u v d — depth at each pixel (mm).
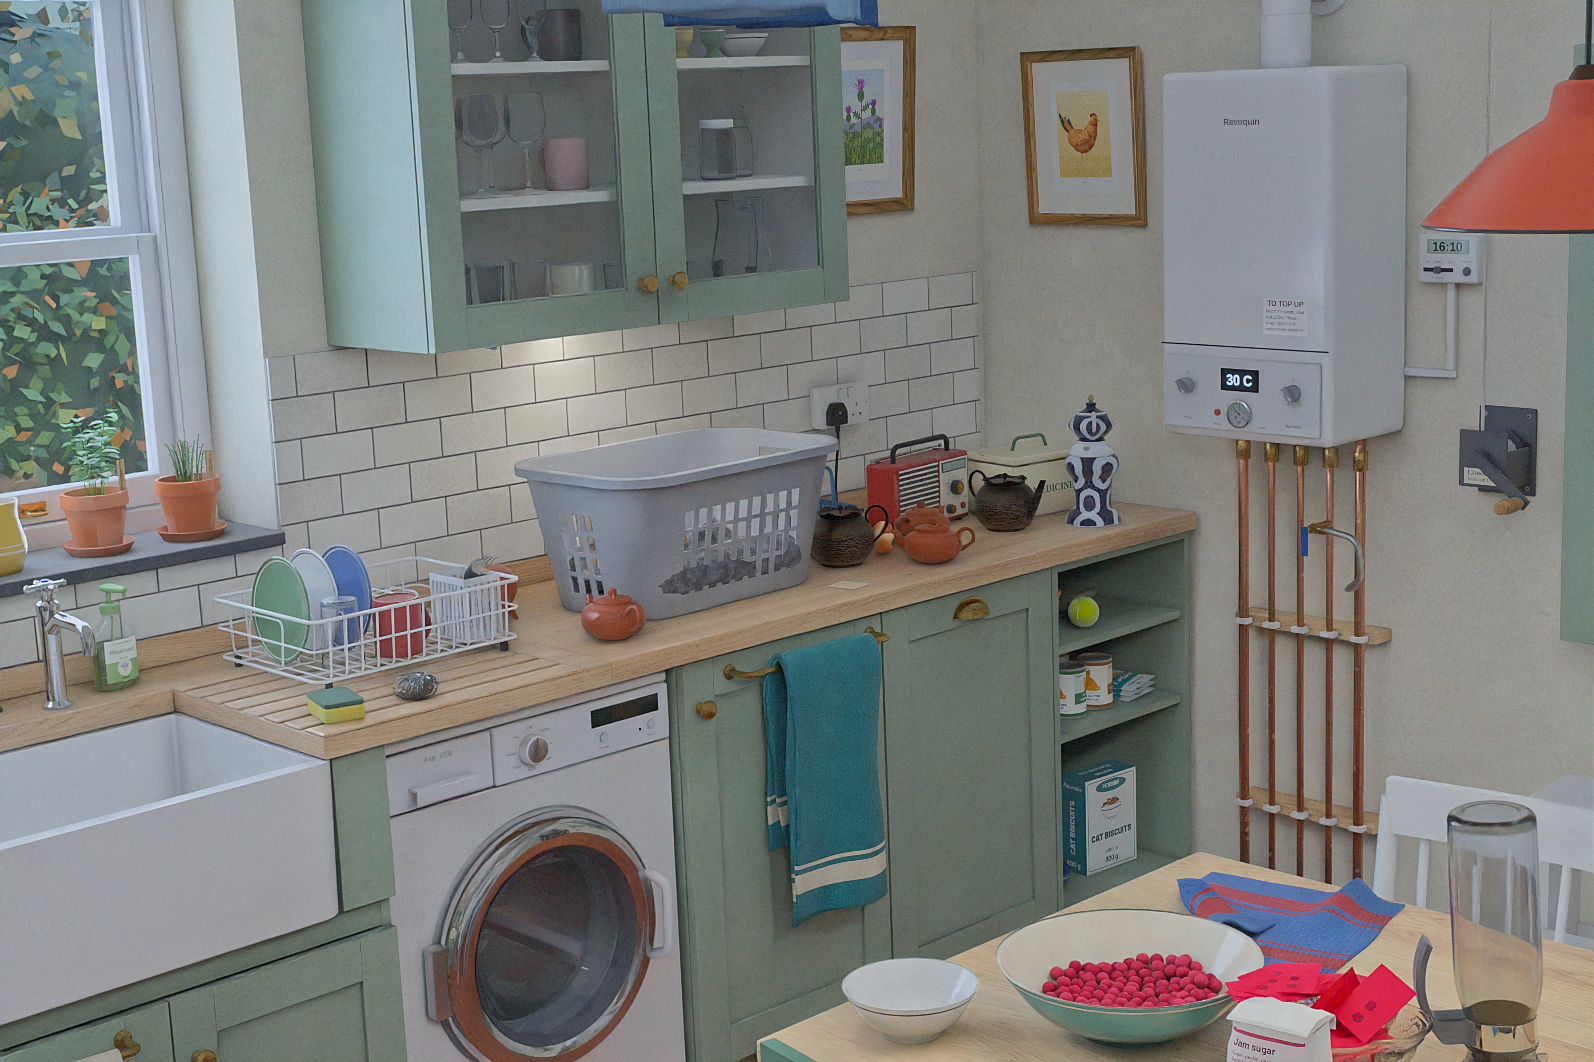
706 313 4245
